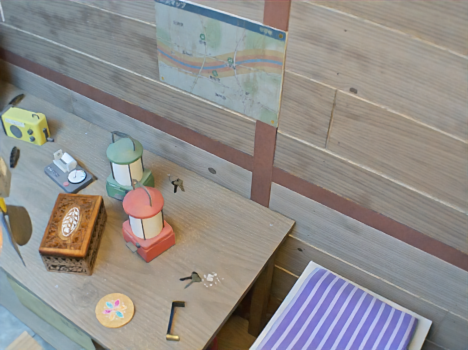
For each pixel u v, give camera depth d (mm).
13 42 1653
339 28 964
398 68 945
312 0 956
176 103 1374
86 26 1381
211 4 1099
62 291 1200
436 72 902
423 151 1029
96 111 1620
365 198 1204
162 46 1258
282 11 1006
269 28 1048
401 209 1160
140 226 1215
